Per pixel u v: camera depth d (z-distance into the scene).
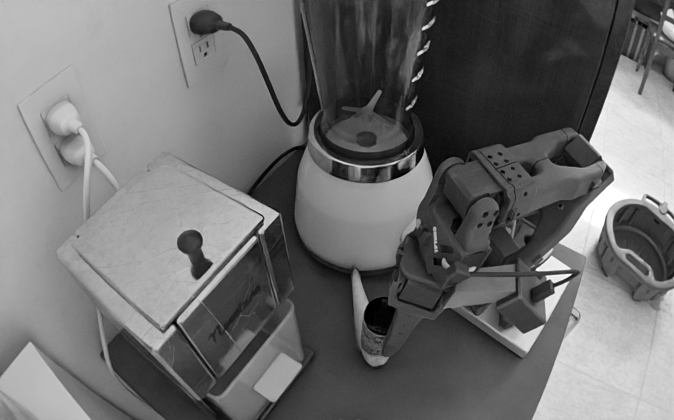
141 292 0.245
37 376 0.337
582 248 1.547
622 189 1.753
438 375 0.445
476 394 0.426
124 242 0.270
